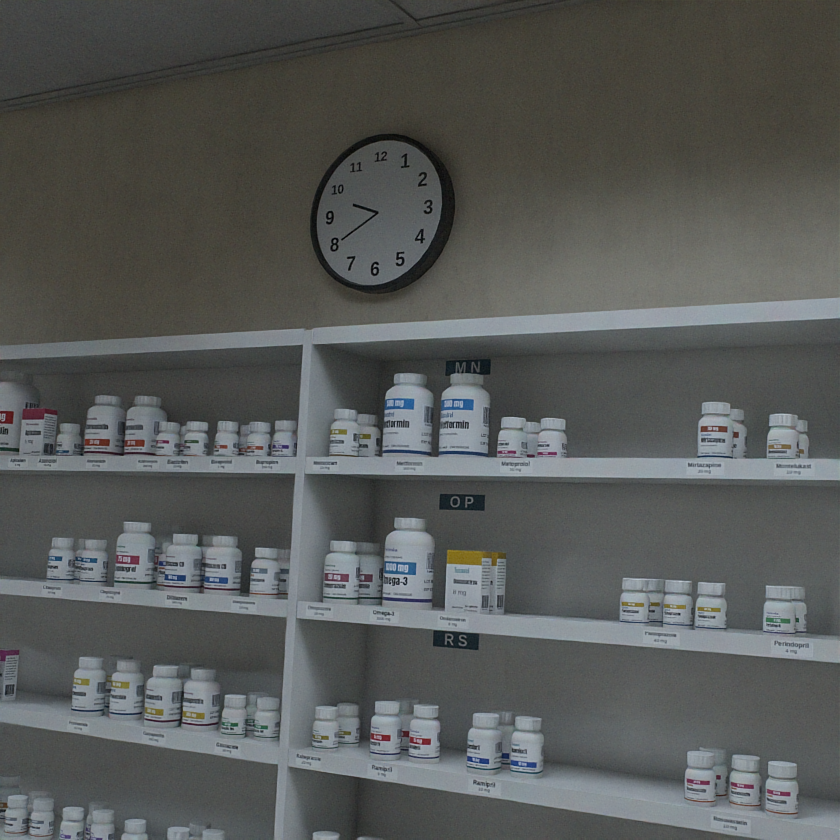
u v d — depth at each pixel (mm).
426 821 2131
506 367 2158
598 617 2022
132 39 2443
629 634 1760
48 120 2801
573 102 2158
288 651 2038
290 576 2054
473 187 2236
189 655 2423
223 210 2517
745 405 1945
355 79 2394
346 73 2406
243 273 2473
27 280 2773
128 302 2615
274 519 2362
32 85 2719
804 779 1836
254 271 2460
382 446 2055
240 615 2374
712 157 2022
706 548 1949
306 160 2429
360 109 2380
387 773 1923
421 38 2330
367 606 1977
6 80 2696
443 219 2219
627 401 2042
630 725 1975
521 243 2175
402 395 2025
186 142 2588
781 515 1898
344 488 2173
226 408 2450
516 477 2002
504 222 2197
